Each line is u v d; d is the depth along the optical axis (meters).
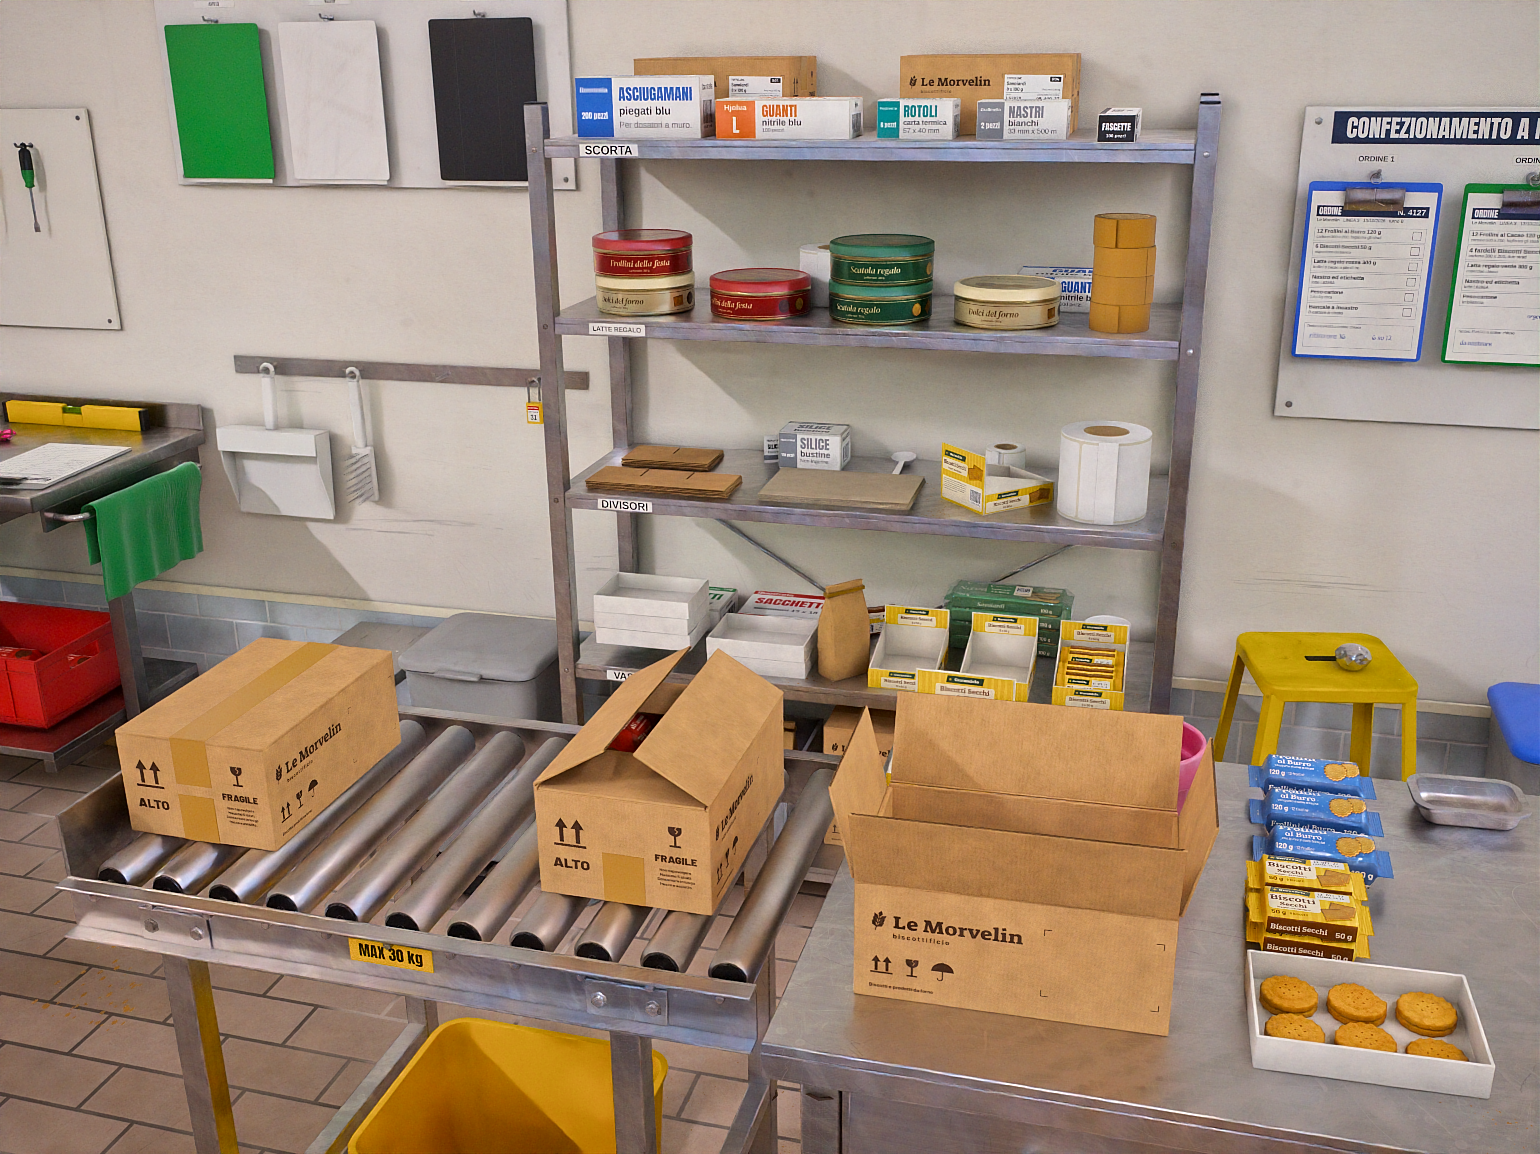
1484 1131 1.264
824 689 2.880
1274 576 2.973
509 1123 2.172
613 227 3.057
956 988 1.430
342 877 1.746
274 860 1.745
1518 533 2.821
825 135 2.562
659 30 2.947
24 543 3.813
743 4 2.887
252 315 3.410
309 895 1.681
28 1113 2.583
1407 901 1.602
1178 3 2.680
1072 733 1.558
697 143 2.596
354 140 3.161
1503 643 2.895
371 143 3.153
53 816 3.587
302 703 1.812
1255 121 2.710
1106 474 2.623
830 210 2.973
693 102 2.621
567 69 3.011
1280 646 2.815
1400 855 1.692
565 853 1.628
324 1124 2.550
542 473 3.342
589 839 1.613
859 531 3.182
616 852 1.609
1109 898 1.346
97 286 3.481
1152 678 2.696
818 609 3.132
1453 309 2.679
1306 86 2.668
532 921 1.597
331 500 3.466
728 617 3.073
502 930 3.104
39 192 3.440
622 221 3.074
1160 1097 1.311
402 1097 2.019
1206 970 1.489
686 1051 2.725
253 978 2.954
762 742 1.751
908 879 1.393
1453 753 2.987
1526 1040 1.377
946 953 1.420
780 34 2.887
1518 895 1.609
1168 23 2.695
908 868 1.382
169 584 3.719
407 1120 2.034
